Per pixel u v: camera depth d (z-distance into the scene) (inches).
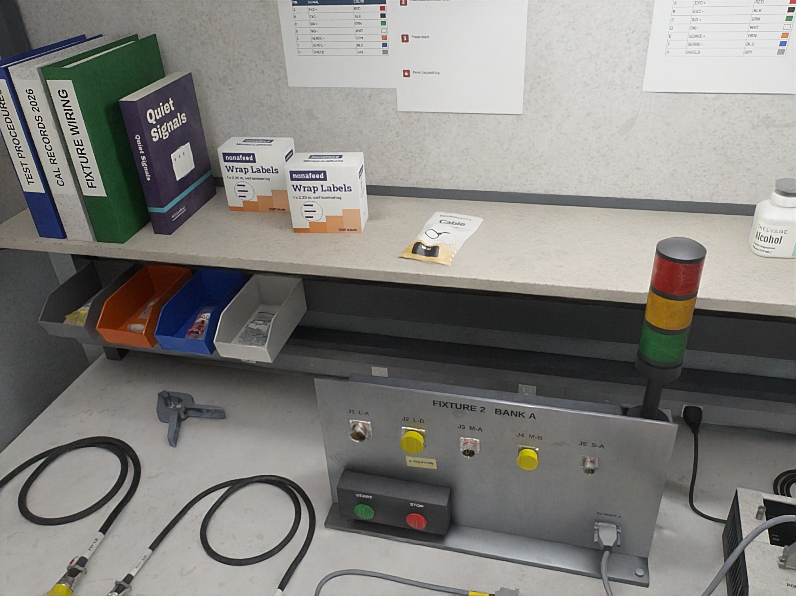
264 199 47.37
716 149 41.81
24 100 40.69
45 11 48.76
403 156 47.50
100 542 46.07
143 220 46.89
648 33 39.38
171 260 43.64
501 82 42.97
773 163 41.38
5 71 40.04
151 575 43.59
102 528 45.95
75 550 45.62
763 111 39.99
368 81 45.22
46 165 42.90
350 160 42.59
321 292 52.13
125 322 53.00
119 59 43.09
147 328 49.24
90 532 46.85
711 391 48.38
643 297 36.30
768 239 37.94
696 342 45.99
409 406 40.53
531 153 44.99
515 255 40.43
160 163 43.74
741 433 51.43
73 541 46.27
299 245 43.17
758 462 48.87
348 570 42.74
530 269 38.90
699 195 43.58
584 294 37.13
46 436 55.57
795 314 34.58
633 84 41.07
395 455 43.11
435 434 41.21
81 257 58.12
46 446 54.54
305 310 53.01
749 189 42.57
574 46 40.80
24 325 59.65
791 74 38.51
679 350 34.20
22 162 43.29
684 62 39.62
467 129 45.26
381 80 44.95
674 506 45.94
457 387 41.70
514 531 44.00
